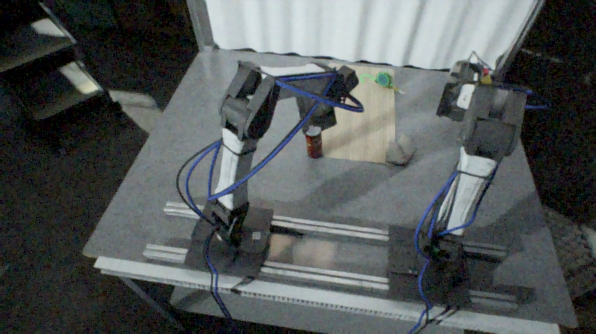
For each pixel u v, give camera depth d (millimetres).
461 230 746
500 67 1358
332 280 853
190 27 3006
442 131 1221
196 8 1350
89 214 2008
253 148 720
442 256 806
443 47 1367
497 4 1211
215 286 824
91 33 3193
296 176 1086
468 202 710
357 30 1353
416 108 1293
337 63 1458
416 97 1332
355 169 1108
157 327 1636
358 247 941
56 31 2257
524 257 930
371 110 1276
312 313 1468
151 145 1156
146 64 2908
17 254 1846
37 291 1727
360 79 1388
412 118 1259
